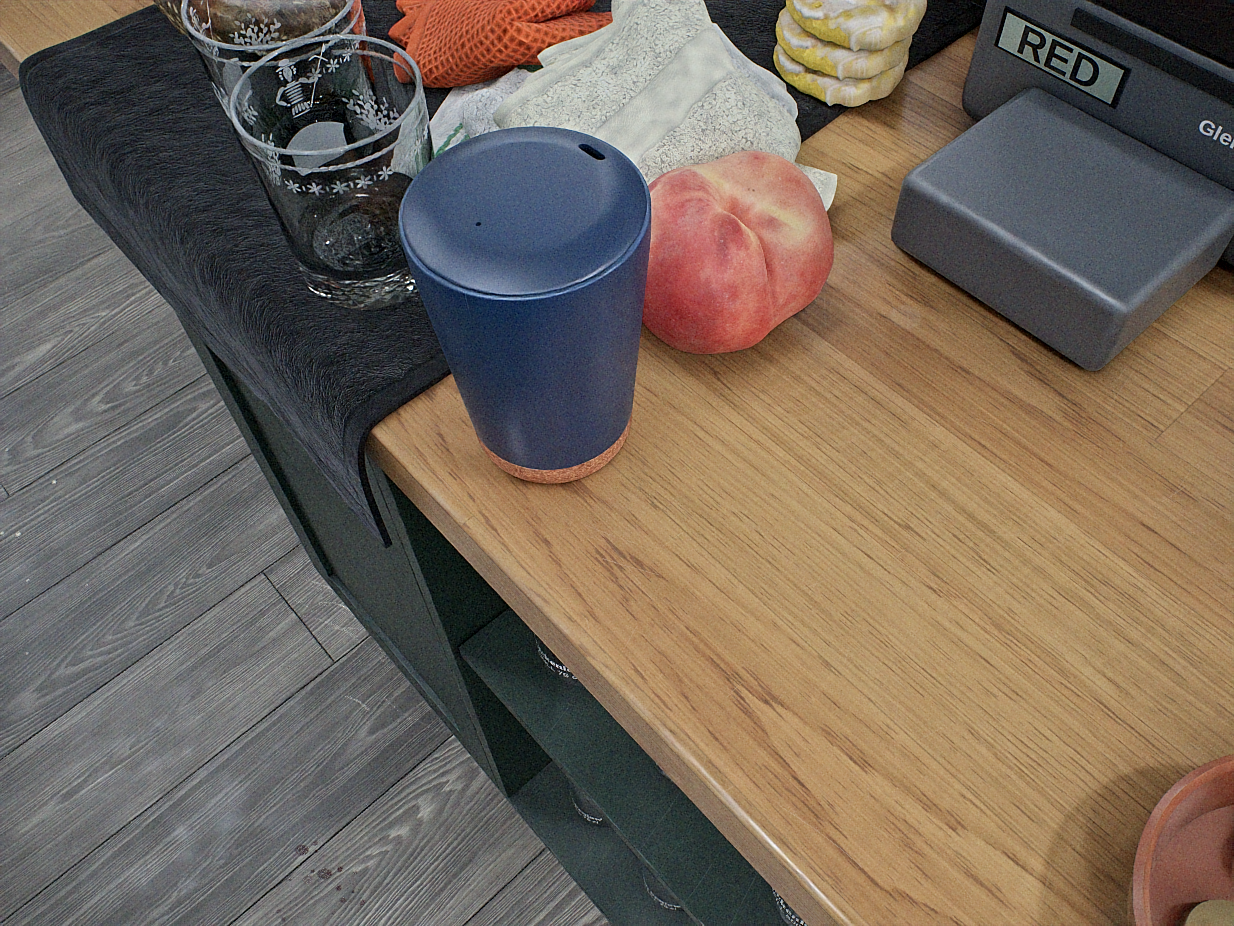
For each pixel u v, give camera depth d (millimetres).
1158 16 461
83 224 1966
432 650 983
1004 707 396
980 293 495
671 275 440
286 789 1352
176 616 1497
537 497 455
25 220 1977
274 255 538
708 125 491
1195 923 338
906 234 511
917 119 589
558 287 348
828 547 437
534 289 347
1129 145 496
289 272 531
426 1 652
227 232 549
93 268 1899
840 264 528
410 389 486
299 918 1263
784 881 379
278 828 1324
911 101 598
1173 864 355
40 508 1609
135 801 1350
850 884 362
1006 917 354
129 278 1882
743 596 425
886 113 592
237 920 1264
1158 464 454
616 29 519
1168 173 484
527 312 352
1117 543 433
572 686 870
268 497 1606
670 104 496
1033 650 408
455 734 1259
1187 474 451
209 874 1295
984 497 448
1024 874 362
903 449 463
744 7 647
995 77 542
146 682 1442
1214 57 456
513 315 353
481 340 369
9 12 679
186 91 619
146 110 610
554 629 428
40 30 666
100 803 1350
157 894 1284
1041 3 499
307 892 1279
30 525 1592
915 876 363
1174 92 475
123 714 1417
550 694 867
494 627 903
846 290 518
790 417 475
